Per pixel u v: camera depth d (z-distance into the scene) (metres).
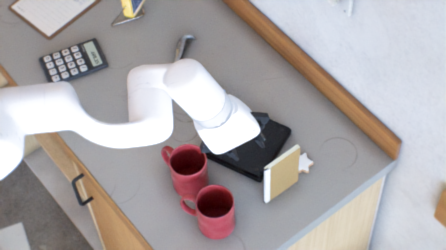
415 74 1.714
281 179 1.871
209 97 1.487
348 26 1.822
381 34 1.734
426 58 1.652
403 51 1.703
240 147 1.965
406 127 1.858
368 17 1.739
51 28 2.200
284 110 2.041
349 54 1.885
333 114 2.030
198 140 2.003
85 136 1.484
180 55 2.122
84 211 2.797
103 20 2.214
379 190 2.079
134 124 1.448
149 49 2.157
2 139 1.437
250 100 2.060
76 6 2.238
